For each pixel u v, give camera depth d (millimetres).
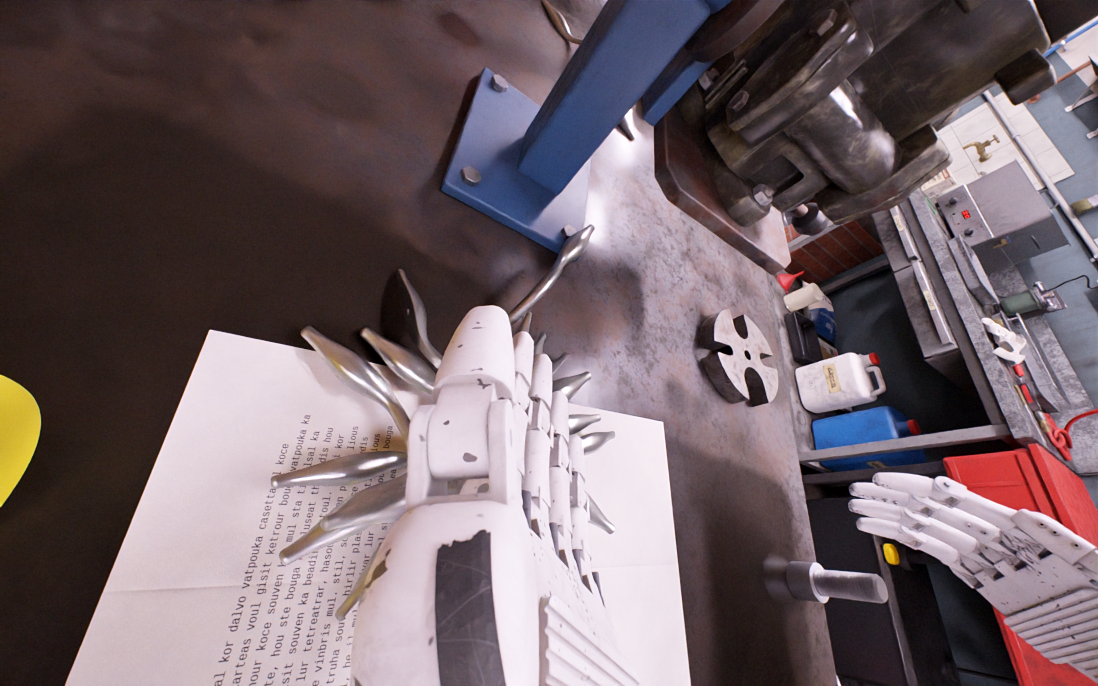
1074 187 1752
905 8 190
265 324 195
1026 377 1455
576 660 87
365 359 215
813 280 2594
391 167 266
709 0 215
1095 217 1668
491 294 276
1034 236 1598
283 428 184
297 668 160
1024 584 247
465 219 286
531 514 116
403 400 218
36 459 142
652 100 281
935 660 1412
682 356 373
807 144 234
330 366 195
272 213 214
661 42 230
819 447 1857
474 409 59
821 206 277
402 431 197
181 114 206
